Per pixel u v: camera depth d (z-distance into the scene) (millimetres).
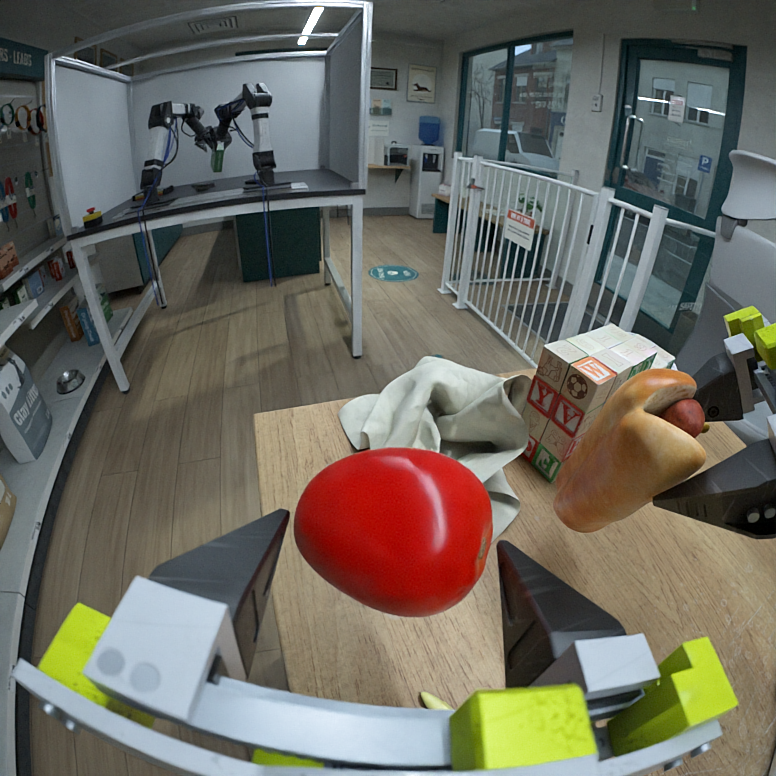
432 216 4658
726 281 759
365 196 4559
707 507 119
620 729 62
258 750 61
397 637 233
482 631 236
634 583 256
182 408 1609
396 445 330
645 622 227
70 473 1245
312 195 1393
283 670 817
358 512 116
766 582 227
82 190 1216
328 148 2135
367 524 112
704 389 168
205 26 2309
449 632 236
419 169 4231
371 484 120
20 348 1339
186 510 1191
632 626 227
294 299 2529
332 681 206
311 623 238
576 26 1725
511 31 2362
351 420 397
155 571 80
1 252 1002
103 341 1474
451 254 2528
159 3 1499
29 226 1346
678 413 142
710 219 1510
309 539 125
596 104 1913
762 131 941
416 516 110
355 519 115
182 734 625
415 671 214
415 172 4360
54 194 1590
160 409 1596
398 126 4069
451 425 343
